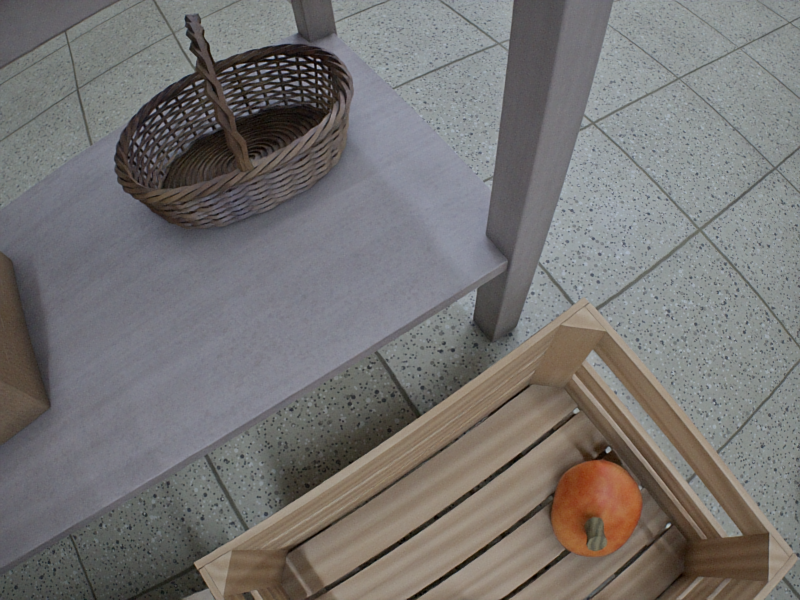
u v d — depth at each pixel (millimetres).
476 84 1040
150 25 1245
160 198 525
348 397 769
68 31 1300
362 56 1097
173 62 1148
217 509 700
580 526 513
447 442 621
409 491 606
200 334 560
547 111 373
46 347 561
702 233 863
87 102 1118
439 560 568
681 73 1053
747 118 990
